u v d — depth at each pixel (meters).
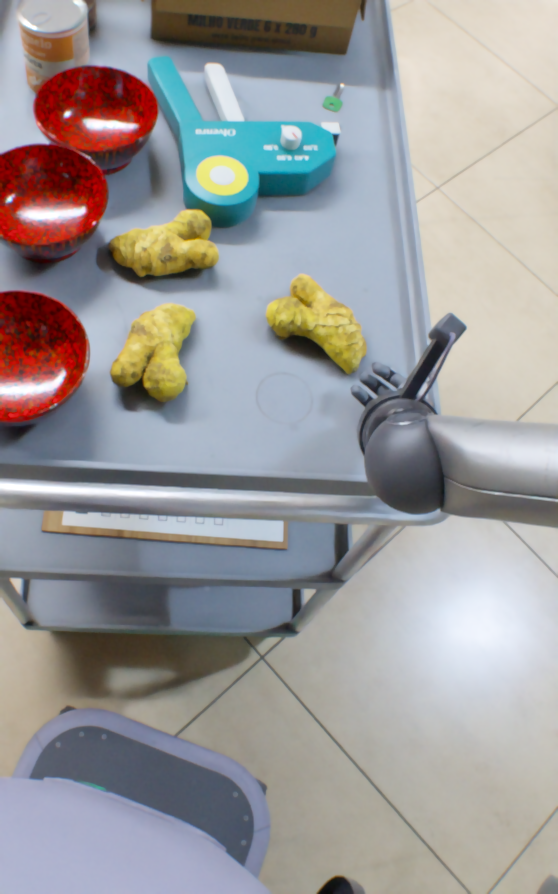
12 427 0.679
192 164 0.790
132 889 0.208
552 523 0.433
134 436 0.692
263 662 1.468
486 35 2.385
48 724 1.147
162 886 0.212
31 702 1.376
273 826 1.347
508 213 2.059
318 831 1.353
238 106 0.847
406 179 0.853
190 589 1.355
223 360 0.739
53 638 1.430
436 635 1.538
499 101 2.254
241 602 1.358
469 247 1.986
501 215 2.052
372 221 0.840
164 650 1.451
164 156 0.837
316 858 1.334
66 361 0.690
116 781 1.120
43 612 1.301
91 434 0.687
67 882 0.203
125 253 0.747
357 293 0.795
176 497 0.580
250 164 0.801
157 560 1.008
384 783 1.404
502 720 1.484
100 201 0.750
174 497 0.580
